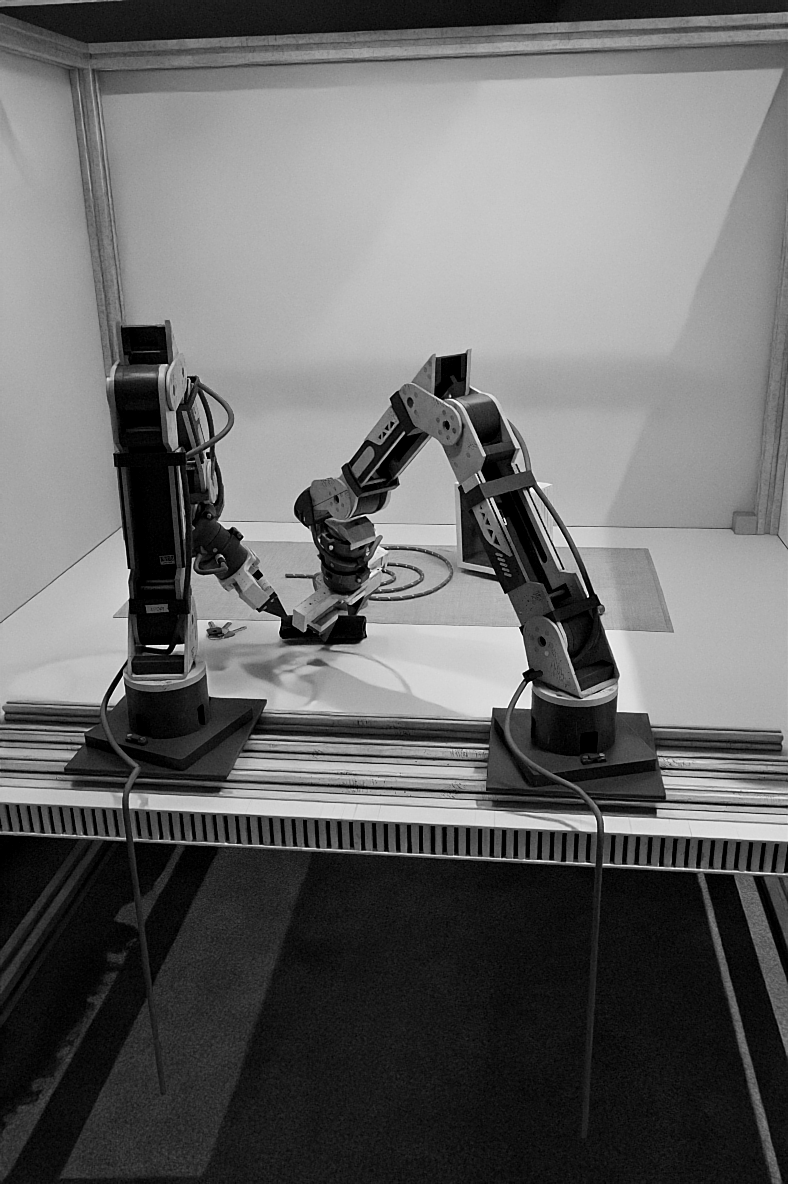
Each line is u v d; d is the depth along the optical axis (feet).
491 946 6.419
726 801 3.557
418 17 6.948
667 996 5.984
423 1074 5.488
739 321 6.164
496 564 3.761
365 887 7.001
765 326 6.156
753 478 6.481
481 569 5.801
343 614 5.365
